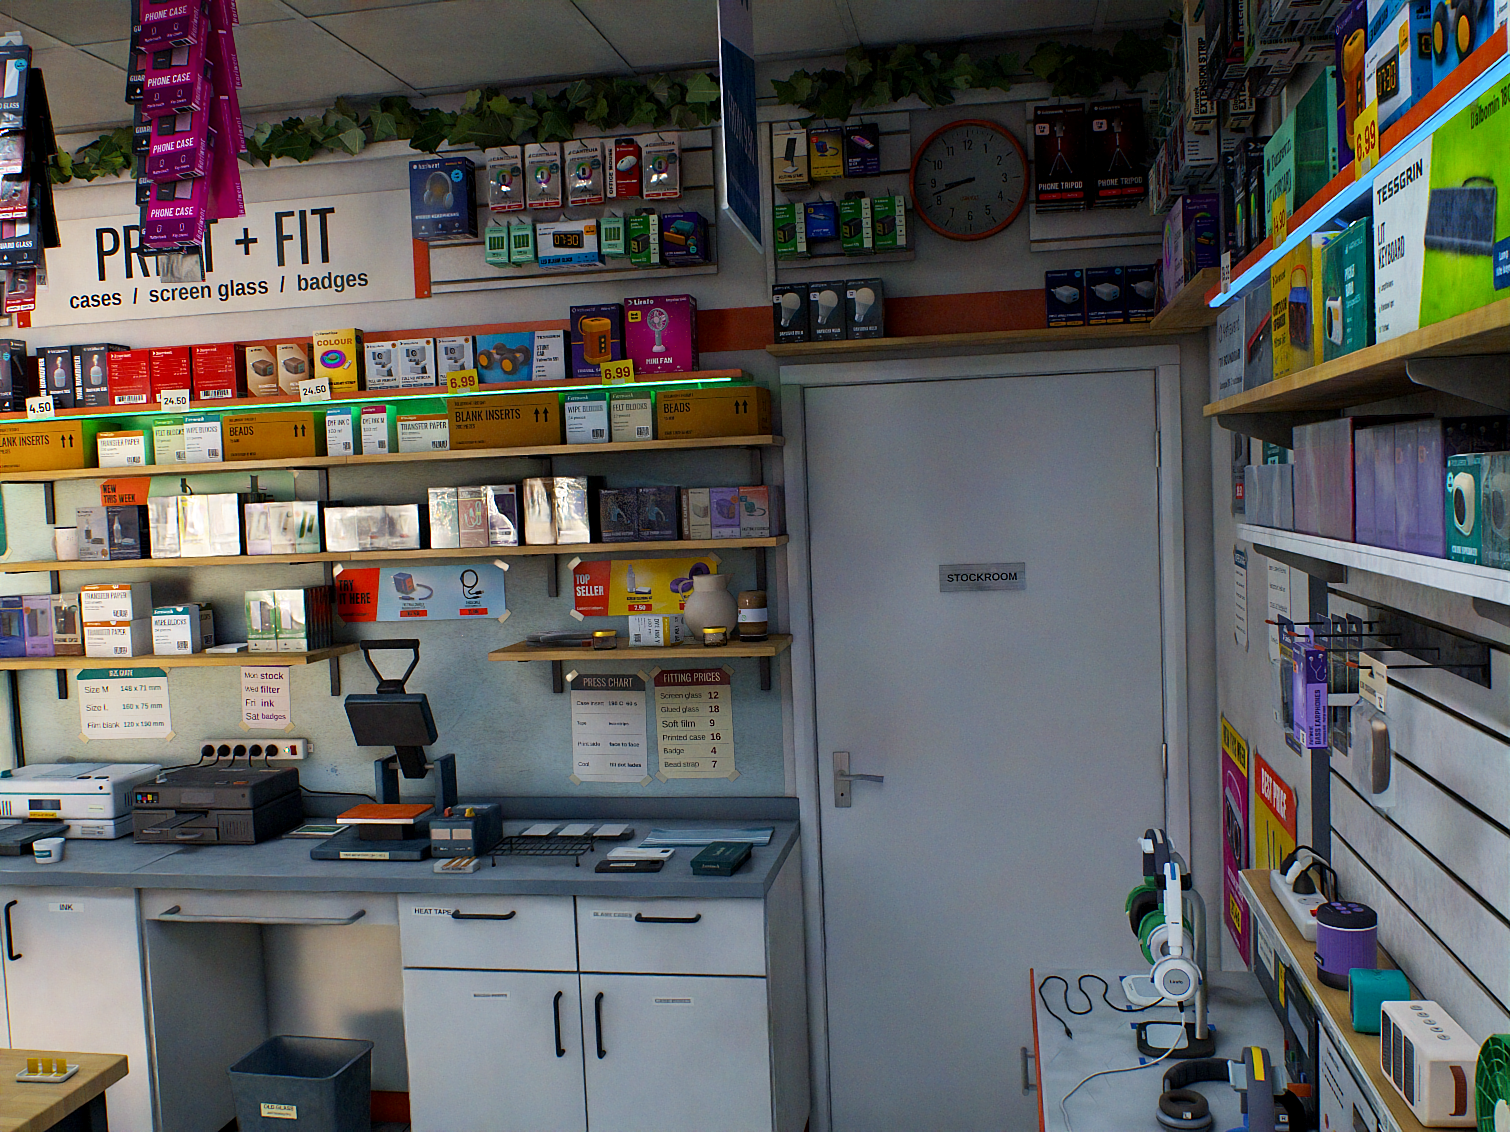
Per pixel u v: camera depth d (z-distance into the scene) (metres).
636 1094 3.233
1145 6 3.267
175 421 3.799
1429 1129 1.437
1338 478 1.609
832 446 3.636
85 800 3.756
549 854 3.311
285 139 3.750
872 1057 3.724
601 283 3.715
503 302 3.767
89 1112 2.246
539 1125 3.281
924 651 3.629
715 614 3.532
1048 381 3.528
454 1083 3.313
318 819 3.924
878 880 3.690
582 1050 3.251
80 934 3.468
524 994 3.266
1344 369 1.324
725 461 3.686
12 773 3.911
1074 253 3.495
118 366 3.811
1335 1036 1.718
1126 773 3.558
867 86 3.488
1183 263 2.766
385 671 3.897
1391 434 1.392
